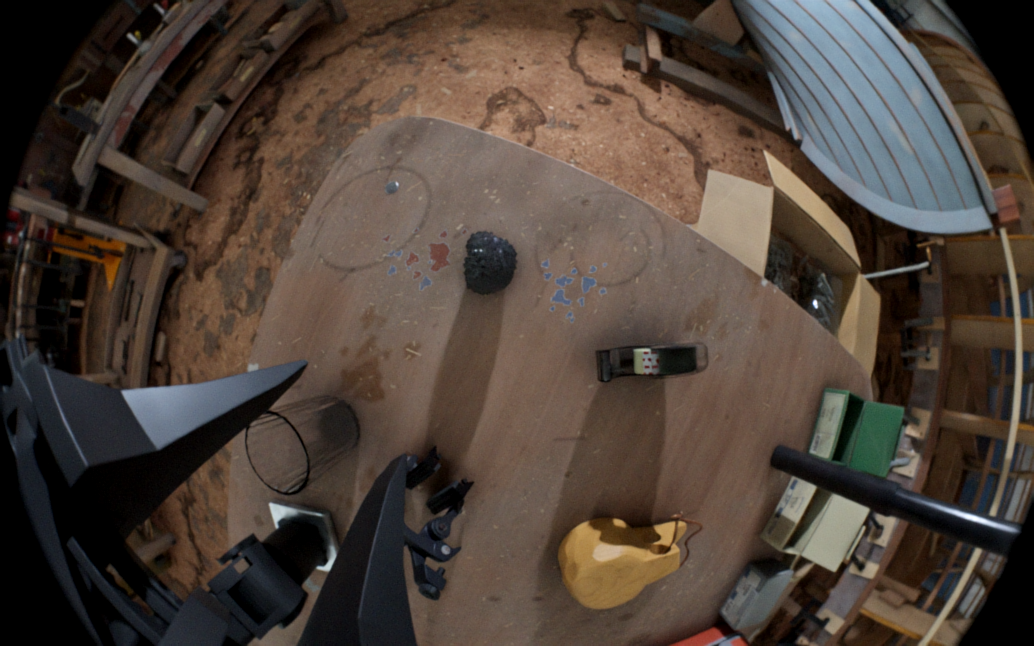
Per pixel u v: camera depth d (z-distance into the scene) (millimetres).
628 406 286
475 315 280
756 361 299
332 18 973
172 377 912
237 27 978
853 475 173
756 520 293
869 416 253
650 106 1114
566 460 280
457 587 267
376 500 78
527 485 277
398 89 1046
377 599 50
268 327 264
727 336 297
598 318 287
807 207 414
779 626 1087
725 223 430
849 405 292
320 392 267
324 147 1017
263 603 122
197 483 898
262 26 740
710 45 943
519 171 288
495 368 279
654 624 279
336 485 263
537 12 1114
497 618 267
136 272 739
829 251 446
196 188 947
